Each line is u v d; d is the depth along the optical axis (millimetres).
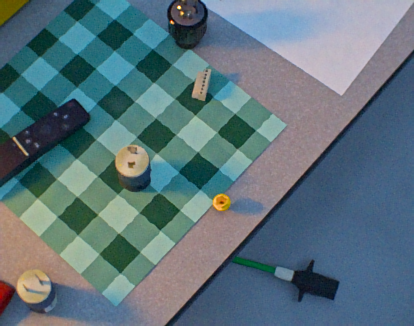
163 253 1027
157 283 1015
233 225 1042
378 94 1112
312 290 1736
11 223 1041
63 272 1019
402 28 1146
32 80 1113
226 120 1092
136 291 1011
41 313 1000
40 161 1071
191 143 1080
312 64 1123
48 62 1123
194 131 1086
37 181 1060
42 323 996
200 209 1048
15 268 1020
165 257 1027
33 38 1137
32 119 1091
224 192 1058
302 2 1159
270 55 1128
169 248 1030
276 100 1104
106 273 1018
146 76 1115
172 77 1114
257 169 1069
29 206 1049
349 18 1150
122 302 1006
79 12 1151
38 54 1127
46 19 1149
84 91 1106
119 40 1134
